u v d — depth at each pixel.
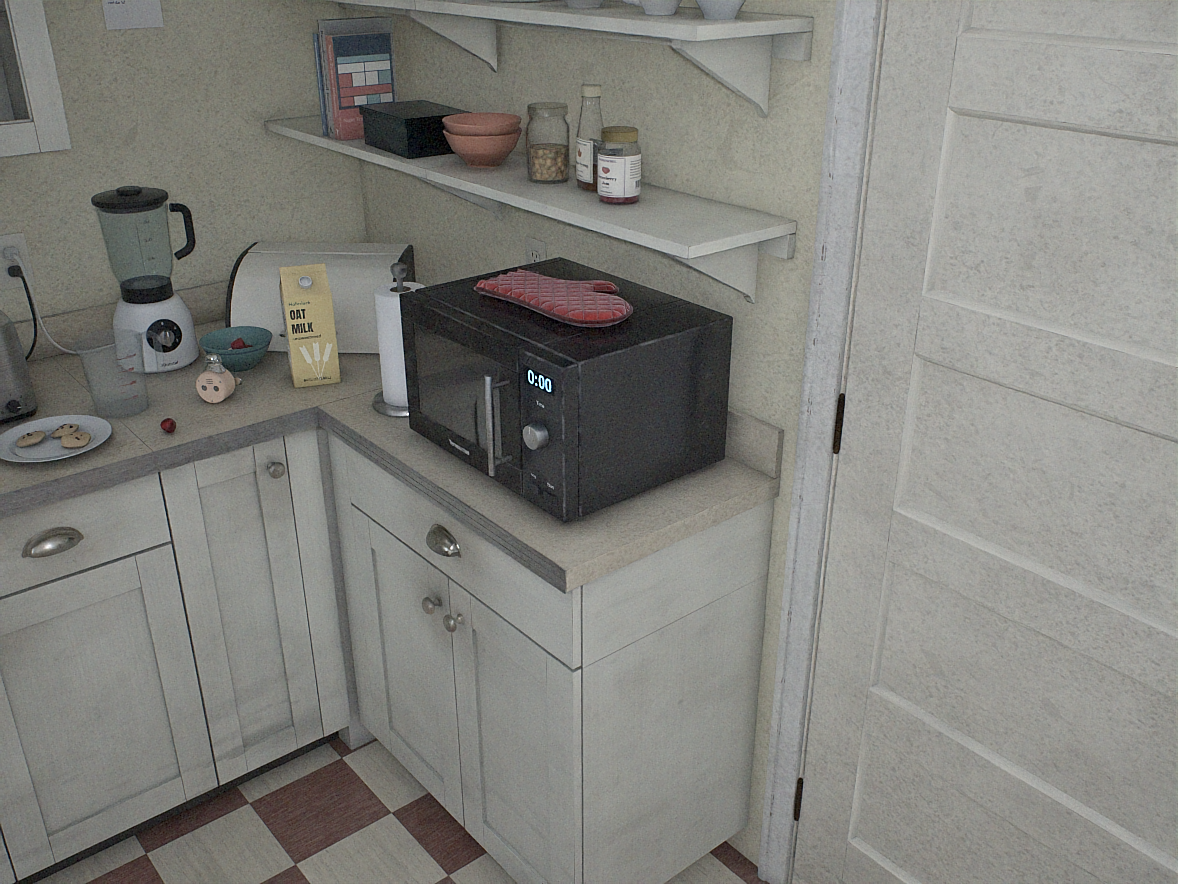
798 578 1.933
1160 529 1.424
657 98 1.892
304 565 2.322
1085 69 1.323
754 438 1.914
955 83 1.458
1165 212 1.309
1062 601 1.552
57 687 2.060
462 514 1.833
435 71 2.393
